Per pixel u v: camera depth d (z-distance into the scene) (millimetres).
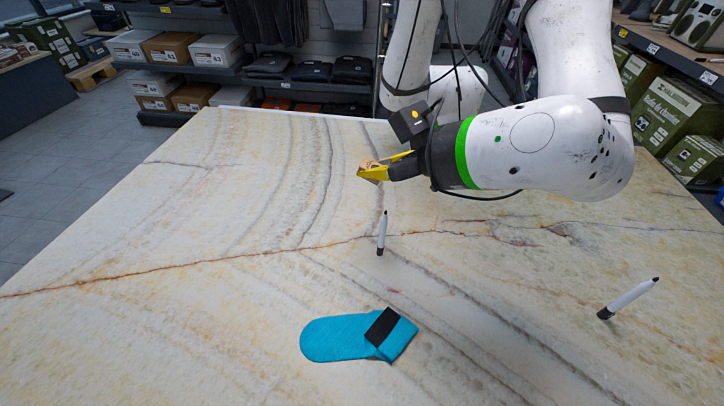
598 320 573
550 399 477
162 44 2024
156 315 567
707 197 1169
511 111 328
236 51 2164
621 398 480
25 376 489
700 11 1288
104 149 2244
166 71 2121
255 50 2319
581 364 516
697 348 538
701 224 761
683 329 563
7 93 2320
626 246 705
